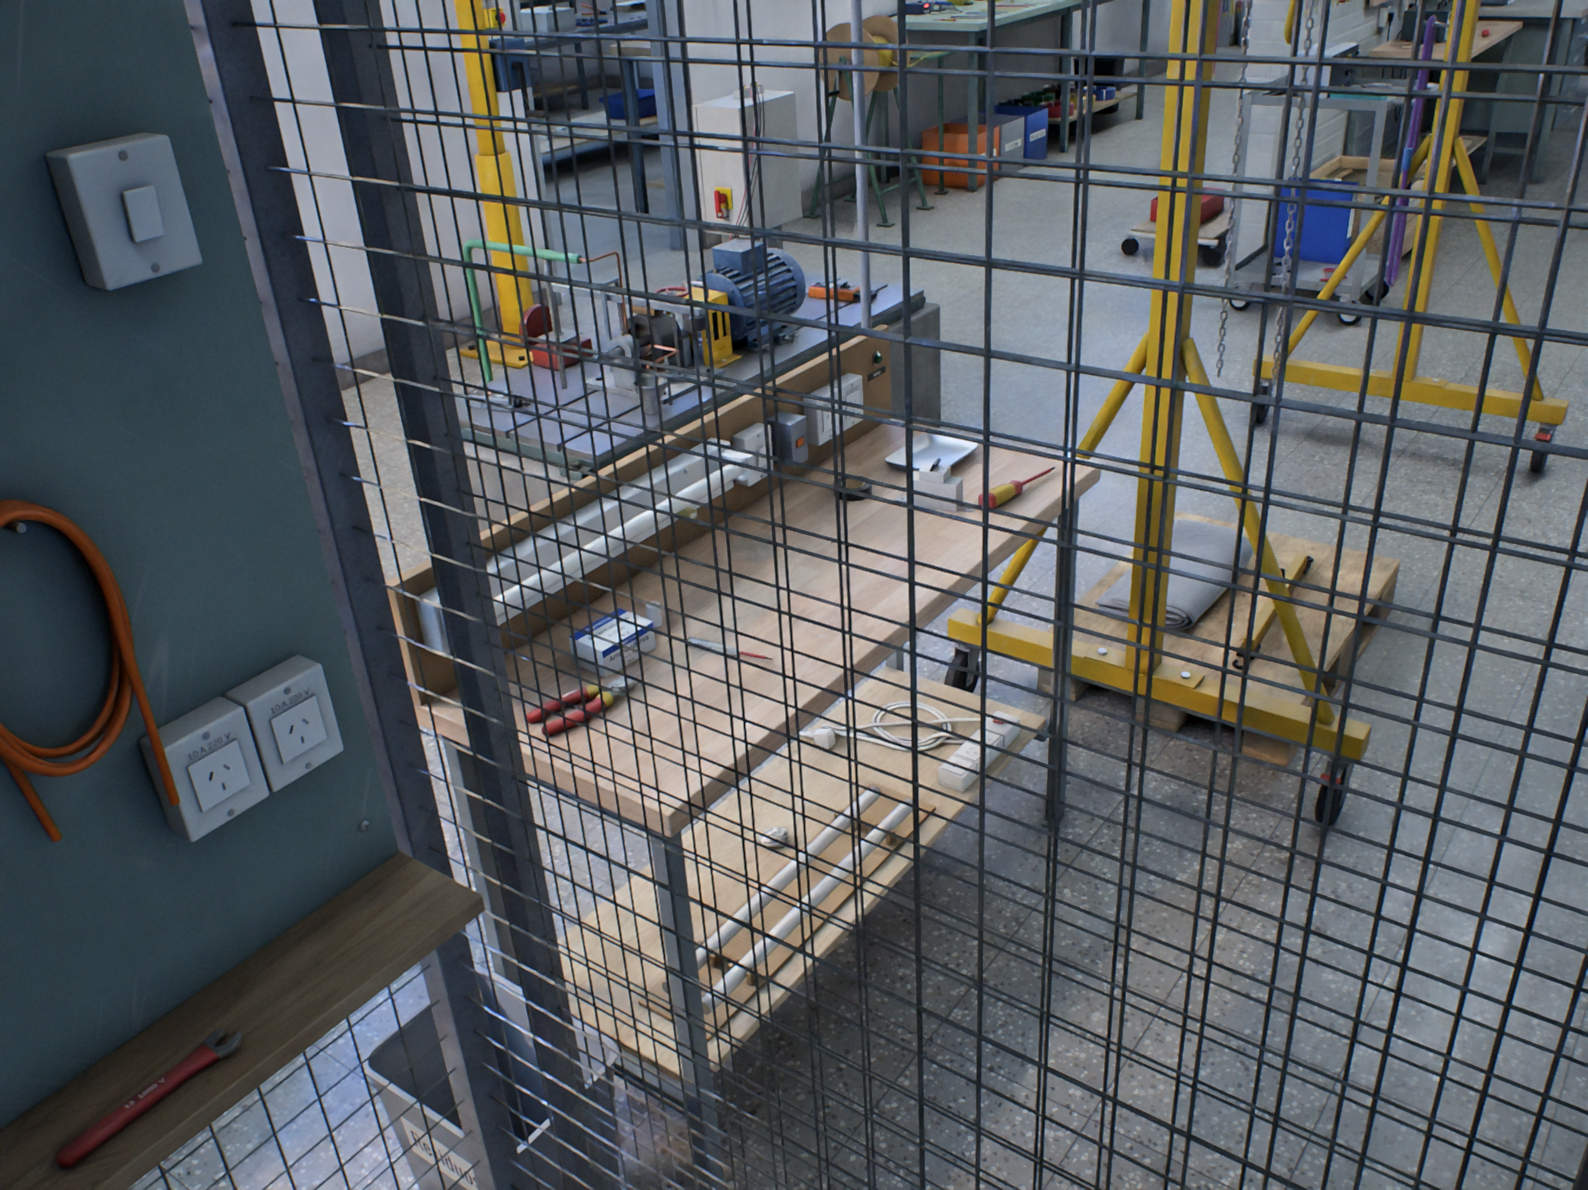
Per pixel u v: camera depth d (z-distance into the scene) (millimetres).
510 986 2013
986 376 723
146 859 1071
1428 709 3112
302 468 1138
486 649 1225
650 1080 2007
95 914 1046
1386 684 3210
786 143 735
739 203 4363
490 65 5204
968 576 860
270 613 1107
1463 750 2971
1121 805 2872
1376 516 630
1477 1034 2288
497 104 5283
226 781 1071
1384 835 2741
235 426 1040
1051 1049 2311
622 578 2157
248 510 1067
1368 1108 852
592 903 2698
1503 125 7262
